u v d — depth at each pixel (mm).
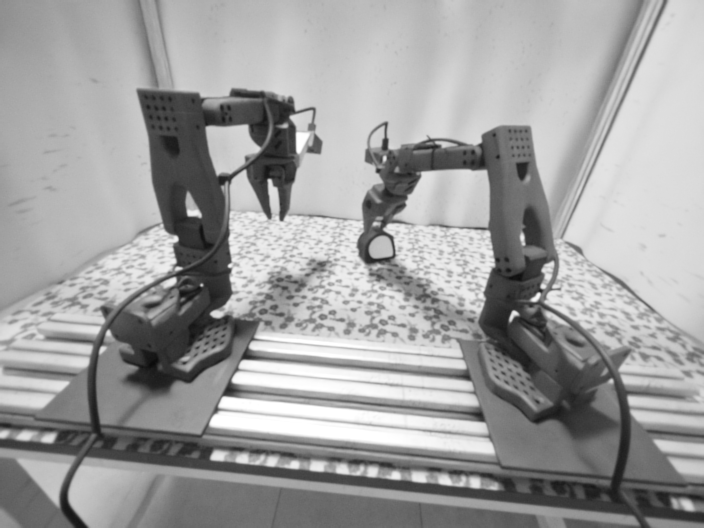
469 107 672
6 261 421
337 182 770
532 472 266
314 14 608
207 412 270
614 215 612
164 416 264
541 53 621
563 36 606
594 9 579
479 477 269
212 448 278
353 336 417
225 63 660
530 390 291
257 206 822
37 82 444
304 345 363
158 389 287
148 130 271
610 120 635
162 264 554
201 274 318
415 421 280
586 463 250
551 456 253
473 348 359
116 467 309
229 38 638
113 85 569
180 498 842
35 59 438
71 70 480
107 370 302
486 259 646
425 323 450
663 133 526
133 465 305
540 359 286
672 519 265
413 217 801
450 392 316
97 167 540
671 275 496
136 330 264
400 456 270
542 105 664
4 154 403
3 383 290
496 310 336
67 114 485
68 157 499
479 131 692
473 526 824
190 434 253
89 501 824
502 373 311
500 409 289
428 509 852
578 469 245
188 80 678
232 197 809
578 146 696
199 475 305
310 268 572
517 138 288
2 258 416
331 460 275
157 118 264
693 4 505
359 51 634
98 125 538
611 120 648
